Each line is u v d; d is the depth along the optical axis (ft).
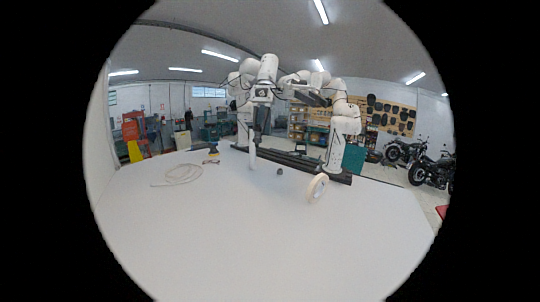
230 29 4.654
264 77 1.230
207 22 3.581
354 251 0.663
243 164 2.494
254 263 0.673
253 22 4.231
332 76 12.117
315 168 2.260
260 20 4.083
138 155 3.102
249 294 0.428
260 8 3.141
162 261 0.469
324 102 0.744
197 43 5.360
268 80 1.258
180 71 9.282
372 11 1.632
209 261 0.626
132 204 0.884
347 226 0.953
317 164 2.395
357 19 2.579
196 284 0.413
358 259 0.577
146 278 0.257
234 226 1.024
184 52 5.977
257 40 6.198
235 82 2.045
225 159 2.727
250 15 3.625
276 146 14.460
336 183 1.784
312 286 0.467
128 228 0.559
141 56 3.886
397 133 8.897
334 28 3.917
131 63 3.860
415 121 6.997
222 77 14.307
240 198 1.458
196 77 12.460
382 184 1.583
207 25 3.831
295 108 15.725
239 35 5.423
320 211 1.226
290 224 1.076
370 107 10.330
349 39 4.456
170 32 3.247
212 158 2.756
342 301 0.295
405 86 6.743
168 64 6.896
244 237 0.912
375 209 1.082
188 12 2.393
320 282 0.485
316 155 11.576
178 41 4.392
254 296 0.417
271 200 1.448
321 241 0.845
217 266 0.601
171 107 12.116
